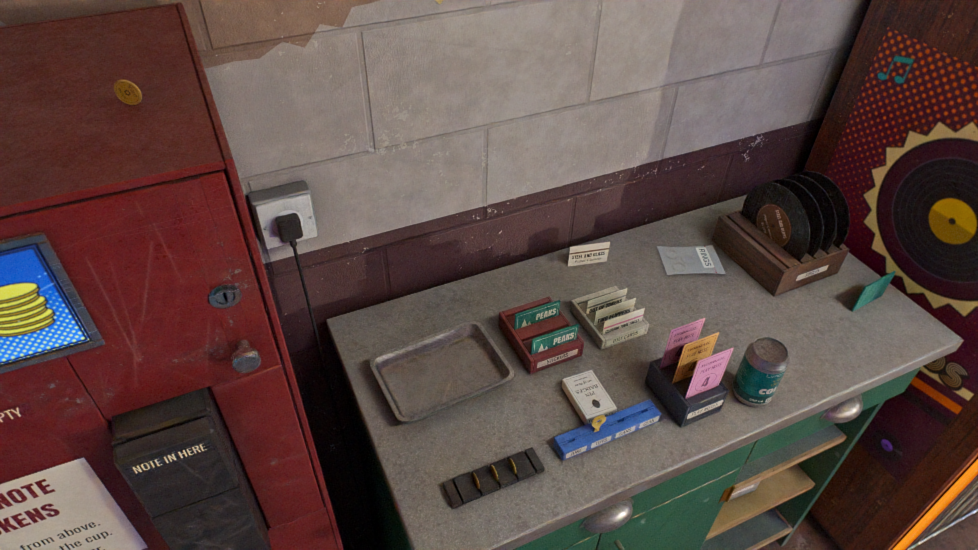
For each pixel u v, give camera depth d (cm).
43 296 54.7
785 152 155.4
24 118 59.1
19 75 65.2
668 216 151.8
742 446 108.4
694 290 131.2
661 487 112.0
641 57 119.3
